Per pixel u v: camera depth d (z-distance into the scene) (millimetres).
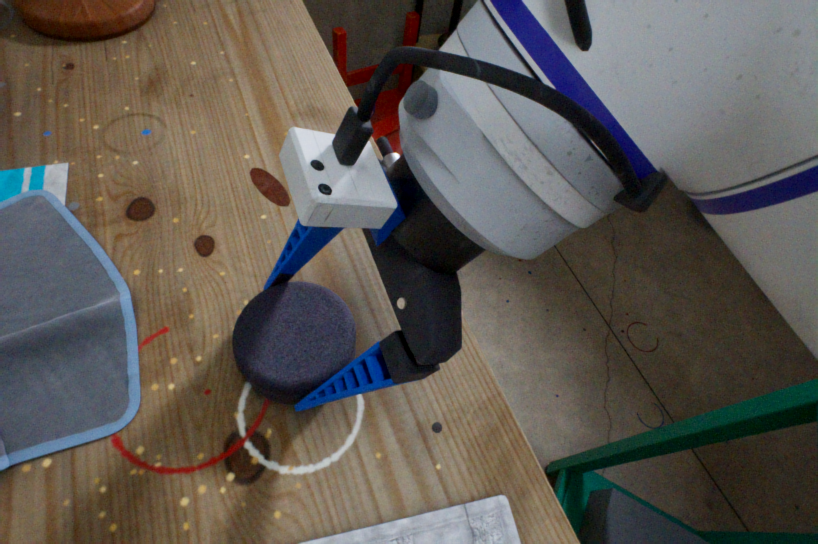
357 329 327
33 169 370
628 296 1483
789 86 103
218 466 267
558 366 1316
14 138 387
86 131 401
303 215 144
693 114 117
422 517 261
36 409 270
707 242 1661
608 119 120
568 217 150
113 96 430
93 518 246
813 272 125
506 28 125
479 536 260
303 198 144
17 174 365
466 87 137
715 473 1198
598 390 1289
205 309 321
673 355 1381
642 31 107
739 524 1135
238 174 394
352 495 268
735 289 1553
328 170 147
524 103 126
